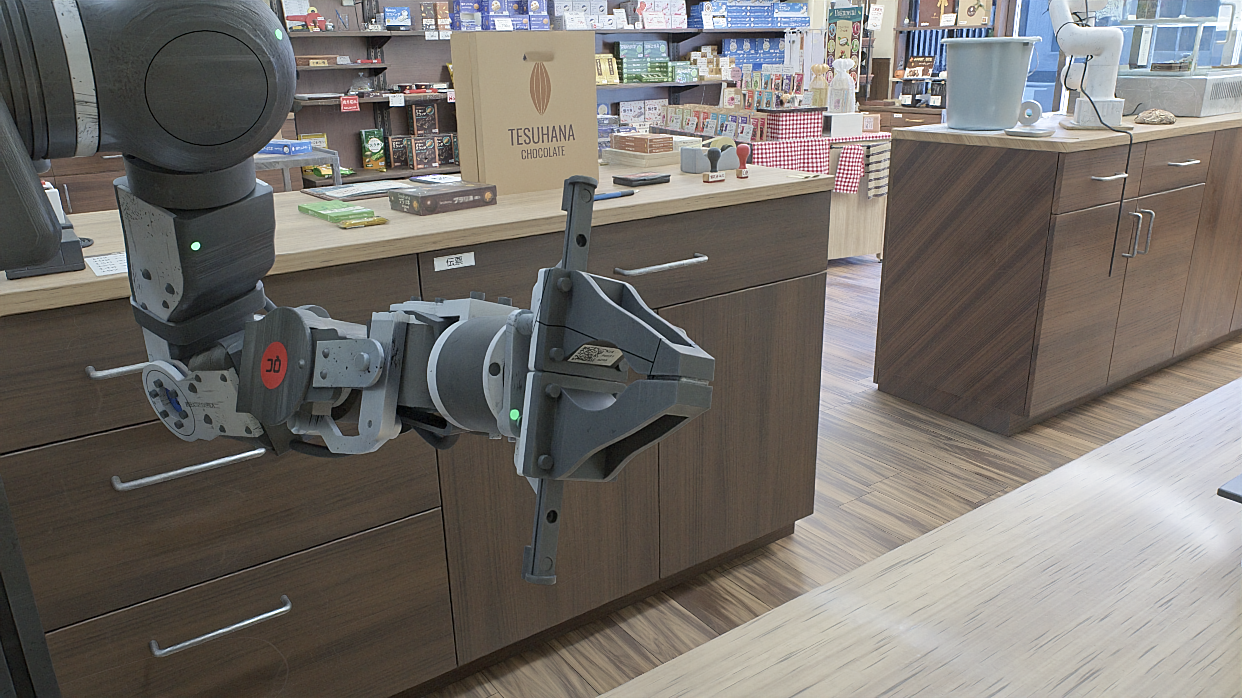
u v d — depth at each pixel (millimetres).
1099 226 2639
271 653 1434
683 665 486
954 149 2706
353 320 1372
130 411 1221
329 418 484
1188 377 3207
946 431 2809
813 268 1947
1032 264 2576
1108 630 507
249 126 471
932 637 505
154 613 1310
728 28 6753
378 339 448
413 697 1693
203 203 498
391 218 1523
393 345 443
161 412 585
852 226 4798
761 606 1957
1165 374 3240
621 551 1829
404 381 447
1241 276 3347
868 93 7124
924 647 496
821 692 464
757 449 1992
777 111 4397
